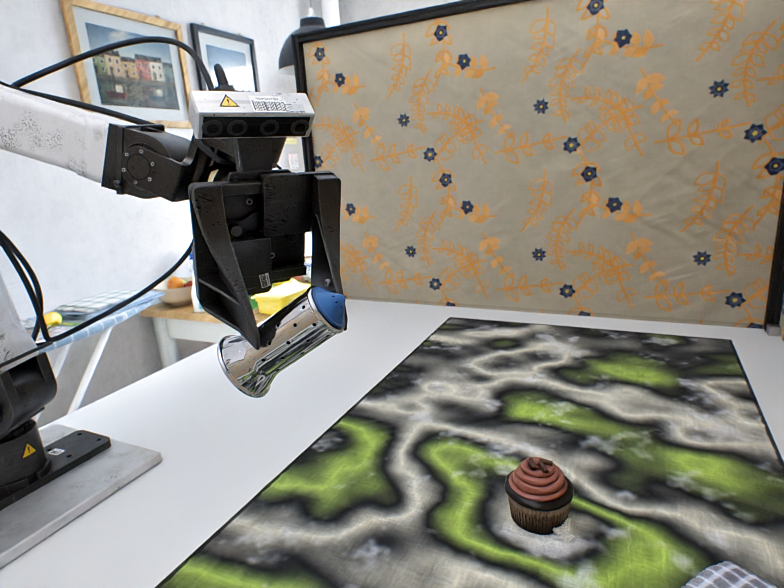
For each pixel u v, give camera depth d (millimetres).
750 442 606
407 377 846
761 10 837
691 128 921
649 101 938
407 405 751
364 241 1279
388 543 486
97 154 454
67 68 1740
